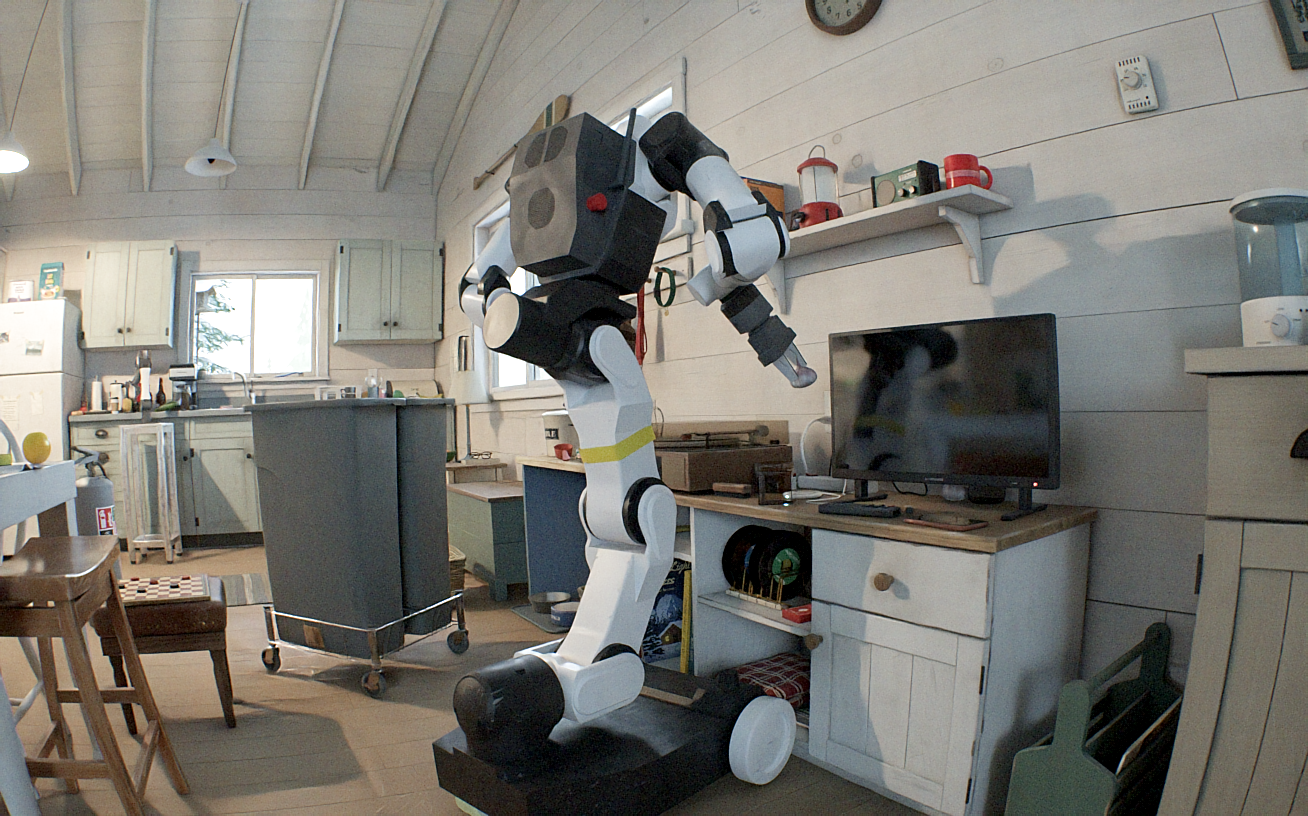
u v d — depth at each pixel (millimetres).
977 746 1147
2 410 3118
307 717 1757
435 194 5505
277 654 2081
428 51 4389
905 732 1288
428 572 2273
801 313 2114
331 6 3741
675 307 2667
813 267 2062
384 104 4685
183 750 1415
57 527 1176
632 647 1508
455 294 5039
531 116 3822
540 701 1280
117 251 3889
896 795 1350
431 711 1892
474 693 1235
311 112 4349
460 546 3612
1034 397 1285
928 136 1674
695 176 1301
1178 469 1193
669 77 2610
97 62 3187
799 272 2112
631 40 2879
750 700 1535
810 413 2102
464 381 4113
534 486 3122
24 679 1566
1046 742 1094
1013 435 1324
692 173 1310
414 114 4880
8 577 750
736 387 2387
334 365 5123
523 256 1429
